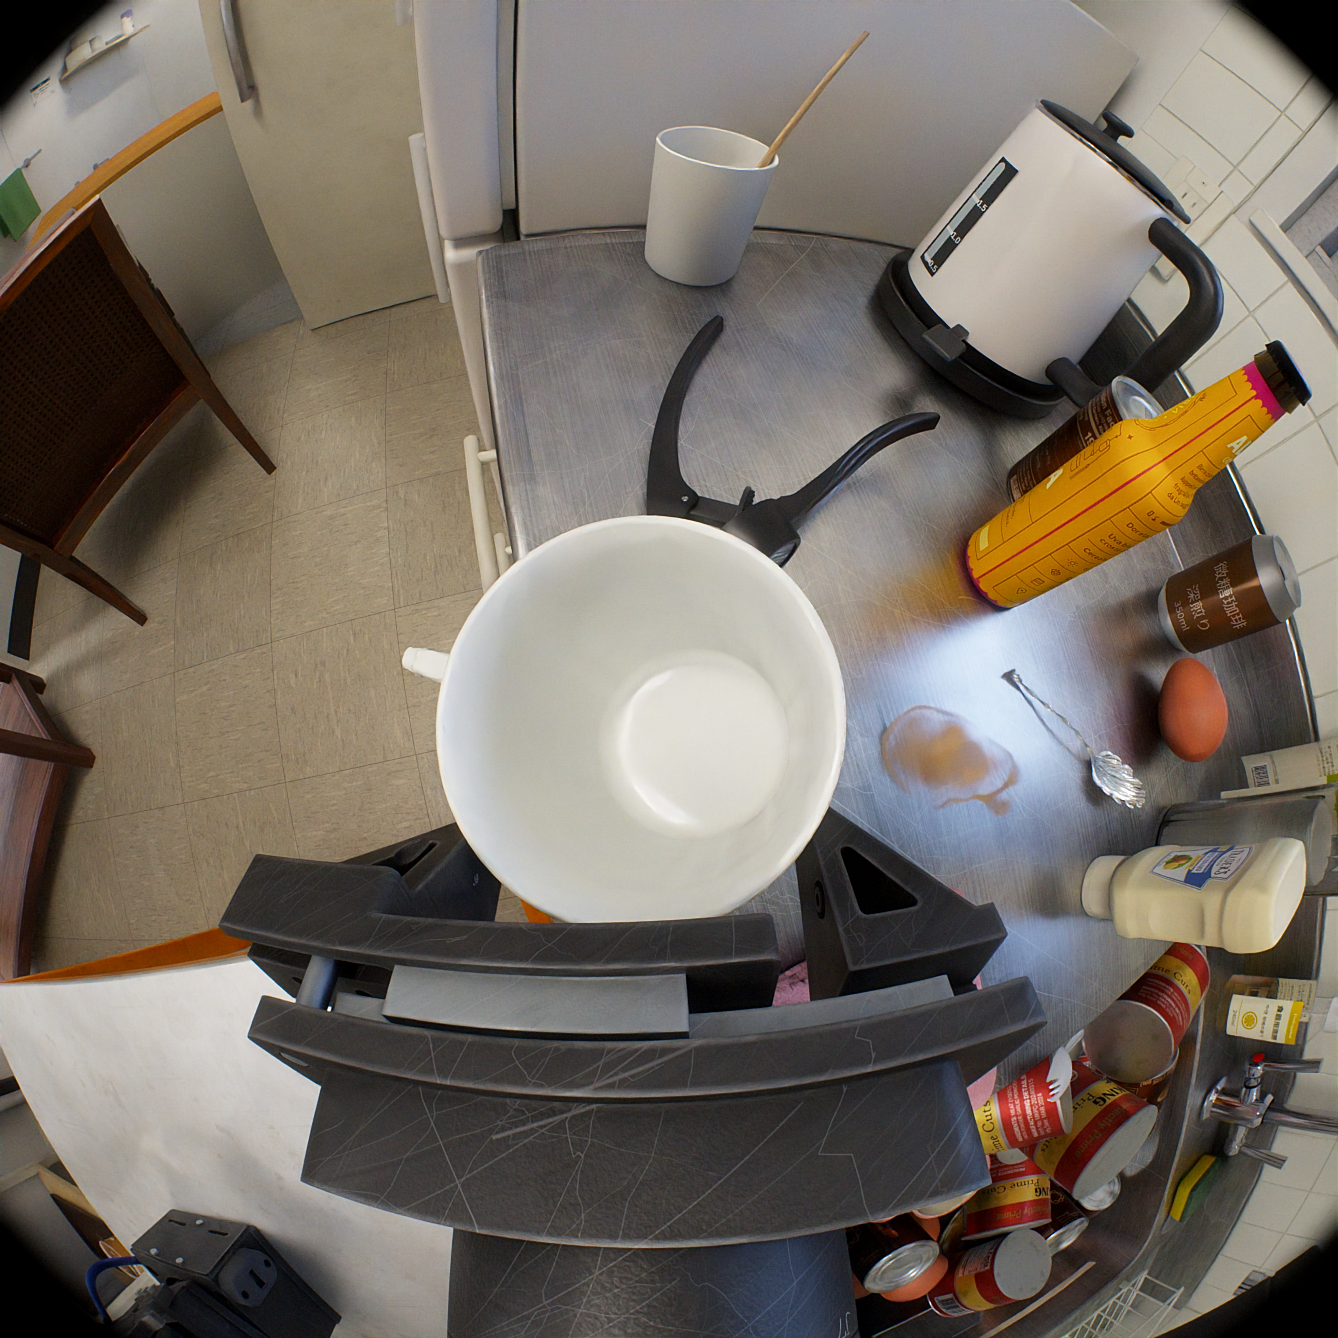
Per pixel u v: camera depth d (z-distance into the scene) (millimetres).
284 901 66
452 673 113
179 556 986
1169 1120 243
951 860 252
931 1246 235
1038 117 154
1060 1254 259
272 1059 160
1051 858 261
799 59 204
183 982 159
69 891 717
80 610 893
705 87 228
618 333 299
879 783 256
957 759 264
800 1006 61
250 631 985
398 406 1165
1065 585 309
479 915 104
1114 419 215
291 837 906
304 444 1105
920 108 241
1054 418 355
